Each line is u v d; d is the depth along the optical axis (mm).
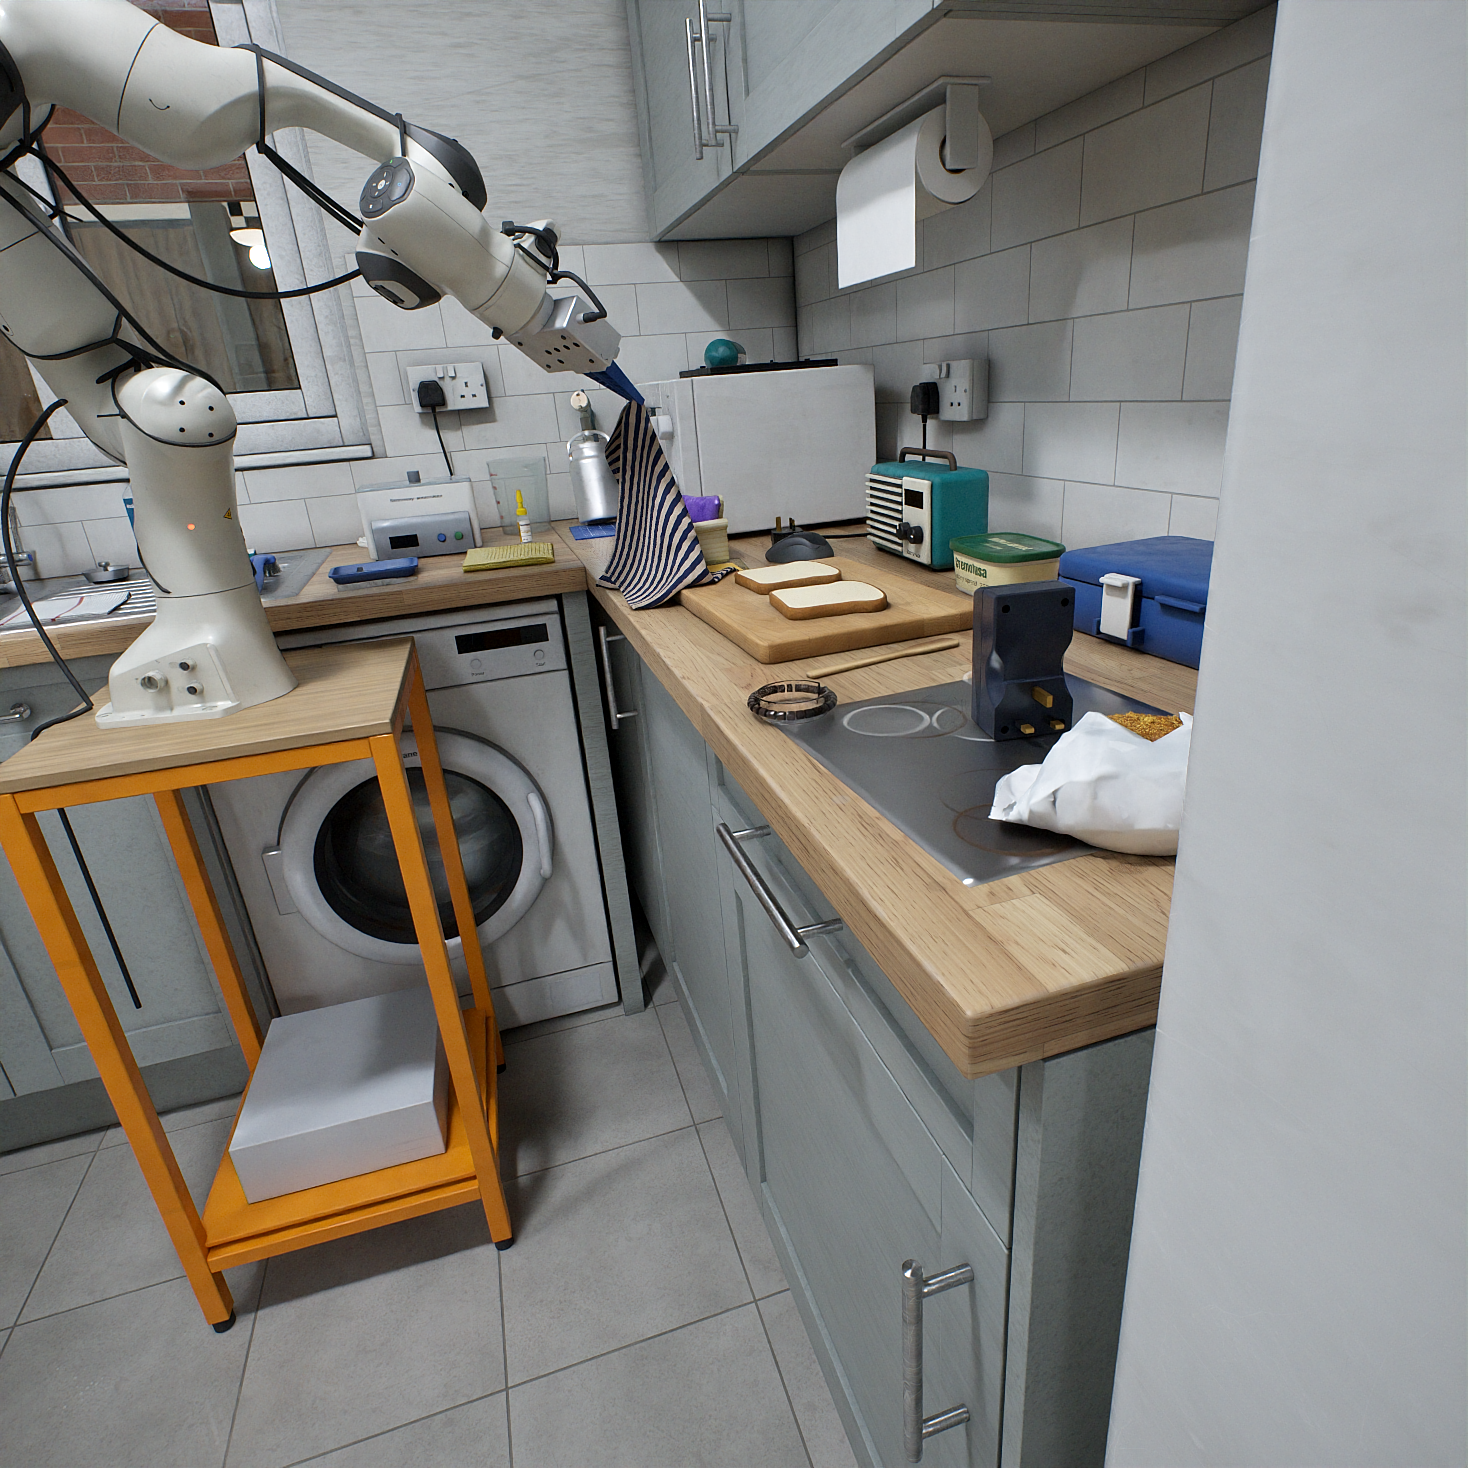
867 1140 699
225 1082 1650
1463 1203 171
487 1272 1286
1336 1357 209
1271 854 201
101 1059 1053
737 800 917
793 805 575
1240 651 199
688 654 917
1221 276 911
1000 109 1079
